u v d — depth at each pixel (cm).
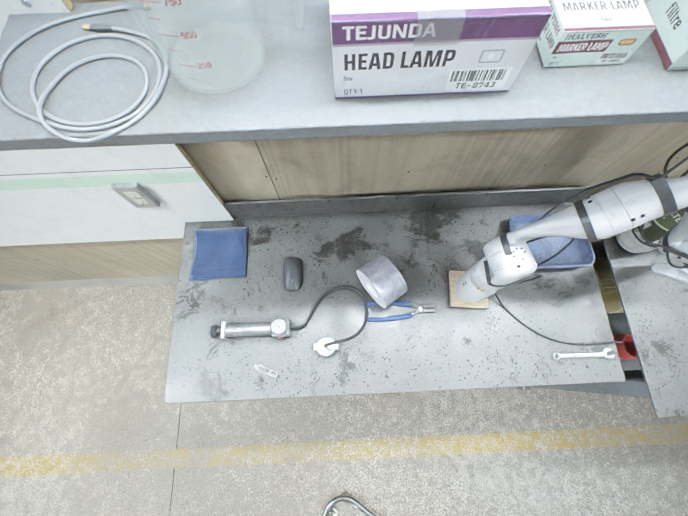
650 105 42.1
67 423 176.9
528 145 88.9
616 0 41.0
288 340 101.7
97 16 47.7
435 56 37.5
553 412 177.0
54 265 161.5
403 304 103.6
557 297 105.3
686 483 166.5
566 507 163.6
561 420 175.8
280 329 97.0
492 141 86.6
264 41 45.9
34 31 46.2
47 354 188.1
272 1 48.4
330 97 42.8
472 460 170.3
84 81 43.9
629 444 172.0
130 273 179.1
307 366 99.3
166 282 199.4
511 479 167.5
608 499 164.6
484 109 42.1
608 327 102.3
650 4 45.5
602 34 40.0
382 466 169.7
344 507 164.3
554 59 43.0
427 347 100.8
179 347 101.3
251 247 111.3
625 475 167.7
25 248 139.9
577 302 104.8
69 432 175.5
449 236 112.1
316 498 165.5
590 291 105.9
